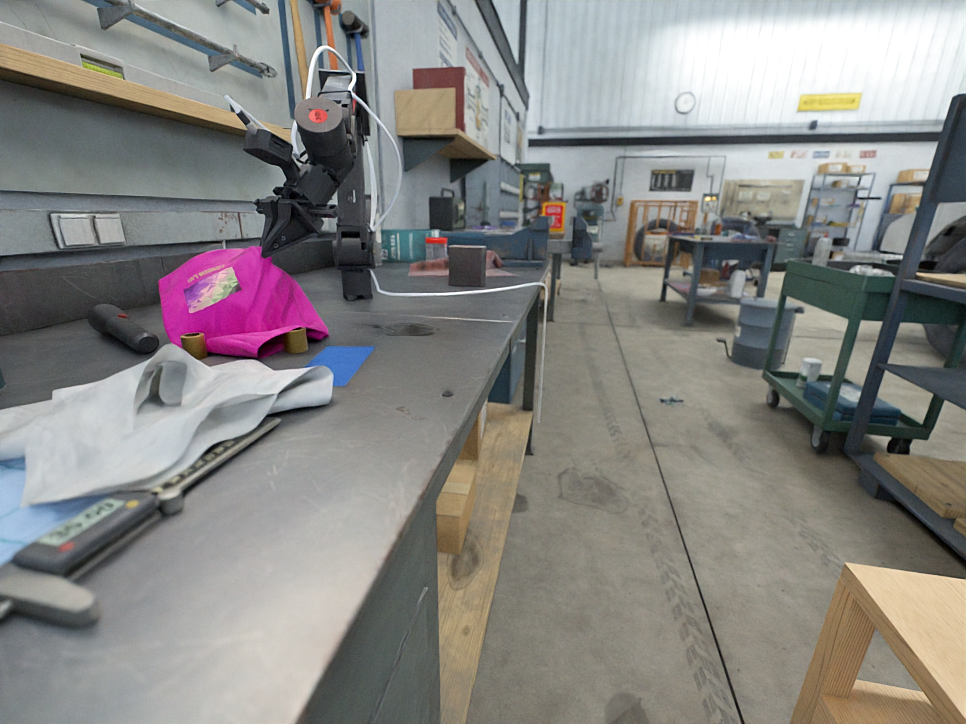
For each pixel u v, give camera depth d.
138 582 0.220
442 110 1.959
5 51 0.574
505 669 1.096
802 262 2.322
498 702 1.022
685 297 4.660
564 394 2.783
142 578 0.223
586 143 9.841
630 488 1.832
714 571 1.409
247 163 1.107
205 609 0.206
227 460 0.329
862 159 8.942
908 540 1.559
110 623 0.198
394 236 1.606
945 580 0.671
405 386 0.474
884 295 1.849
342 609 0.207
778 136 9.090
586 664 1.111
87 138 0.745
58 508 0.272
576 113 9.721
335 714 0.273
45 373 0.496
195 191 0.963
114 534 0.240
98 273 0.759
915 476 1.723
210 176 1.000
